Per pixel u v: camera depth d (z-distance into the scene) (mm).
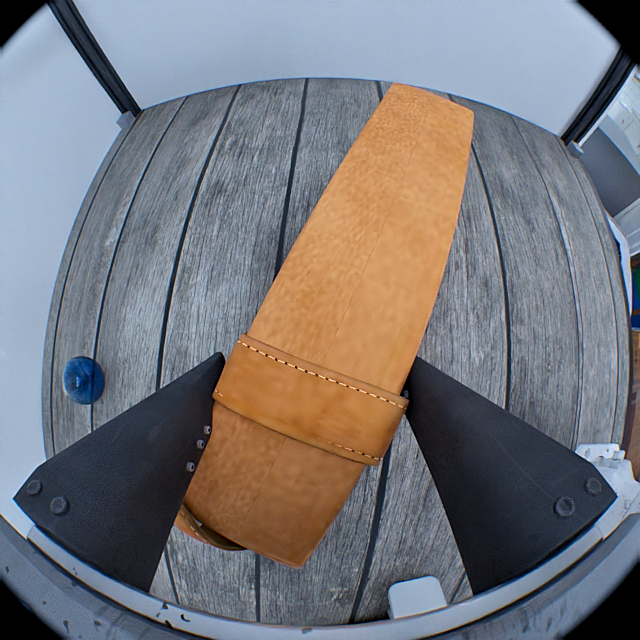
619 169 454
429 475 225
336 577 203
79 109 245
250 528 70
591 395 218
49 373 276
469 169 296
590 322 239
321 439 74
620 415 199
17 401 213
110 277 297
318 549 214
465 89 315
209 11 195
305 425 75
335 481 74
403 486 225
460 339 252
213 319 274
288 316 87
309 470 75
